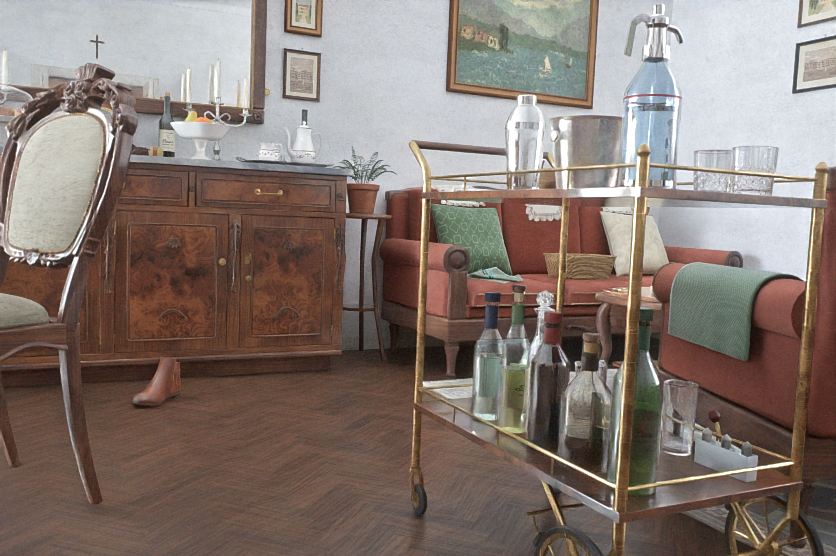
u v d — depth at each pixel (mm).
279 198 3254
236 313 3223
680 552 1675
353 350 3995
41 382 2956
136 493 1891
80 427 1756
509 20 4244
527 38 4306
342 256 3410
